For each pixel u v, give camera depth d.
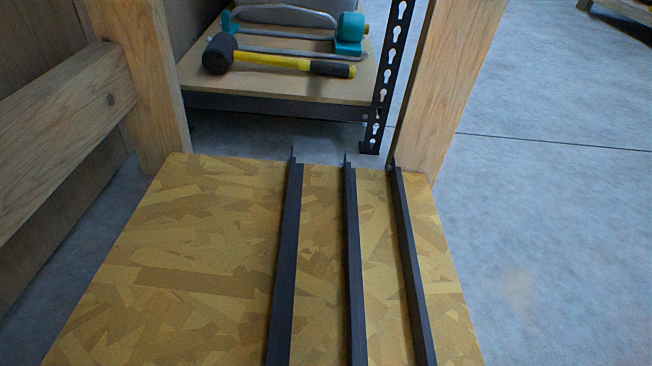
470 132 0.853
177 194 0.505
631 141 0.888
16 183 0.323
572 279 0.540
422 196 0.547
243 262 0.426
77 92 0.393
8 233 0.319
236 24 0.880
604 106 1.036
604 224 0.642
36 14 0.419
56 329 0.418
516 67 1.221
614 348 0.460
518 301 0.502
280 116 0.834
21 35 0.401
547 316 0.487
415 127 0.543
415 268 0.400
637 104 1.067
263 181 0.542
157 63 0.491
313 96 0.668
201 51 0.787
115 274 0.399
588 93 1.100
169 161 0.559
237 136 0.756
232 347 0.349
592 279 0.543
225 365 0.335
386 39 0.585
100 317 0.360
